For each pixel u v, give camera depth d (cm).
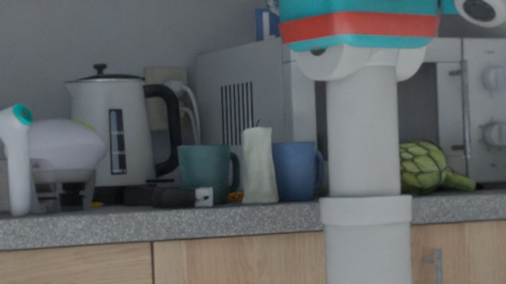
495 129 234.4
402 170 215.1
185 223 187.4
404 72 172.4
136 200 212.8
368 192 167.1
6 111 181.3
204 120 247.1
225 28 260.9
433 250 211.7
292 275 199.7
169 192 192.5
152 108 249.2
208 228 189.0
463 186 220.6
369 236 166.0
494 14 194.1
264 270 197.5
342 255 167.3
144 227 184.5
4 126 180.9
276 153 205.8
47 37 243.9
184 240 191.6
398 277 167.0
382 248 166.2
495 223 217.5
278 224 194.3
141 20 252.6
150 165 227.7
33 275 181.1
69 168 192.8
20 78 241.3
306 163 206.0
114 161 223.1
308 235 201.2
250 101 230.9
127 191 213.0
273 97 223.7
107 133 223.7
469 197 210.3
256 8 238.2
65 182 193.1
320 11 164.5
